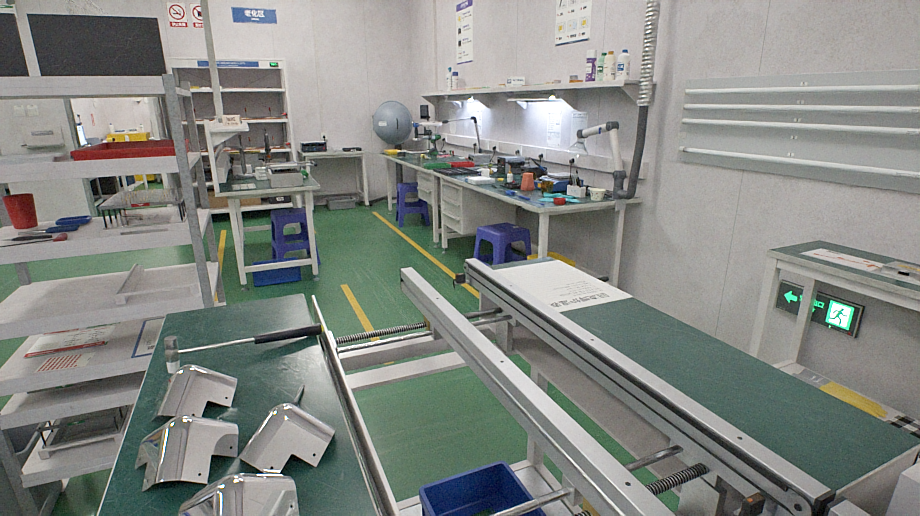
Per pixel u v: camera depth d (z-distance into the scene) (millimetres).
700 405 675
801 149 2089
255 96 5964
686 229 2741
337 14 6077
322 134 6381
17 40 1088
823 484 561
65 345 1485
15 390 1262
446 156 5305
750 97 2271
